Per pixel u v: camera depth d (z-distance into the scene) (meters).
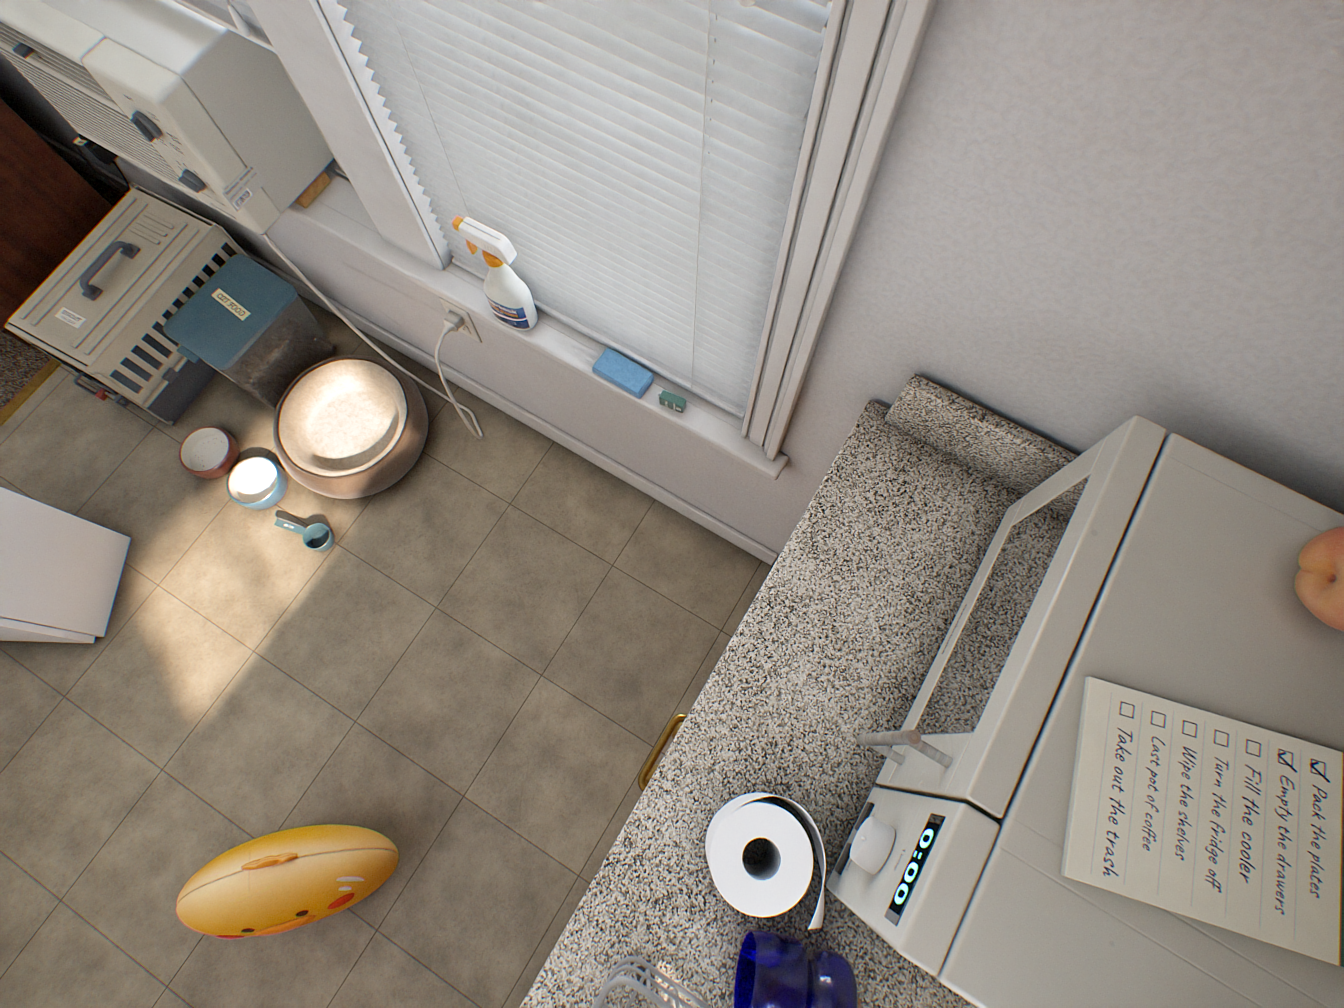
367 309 1.850
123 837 1.608
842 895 0.672
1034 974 0.494
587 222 1.000
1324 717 0.546
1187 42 0.436
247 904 1.290
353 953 1.535
